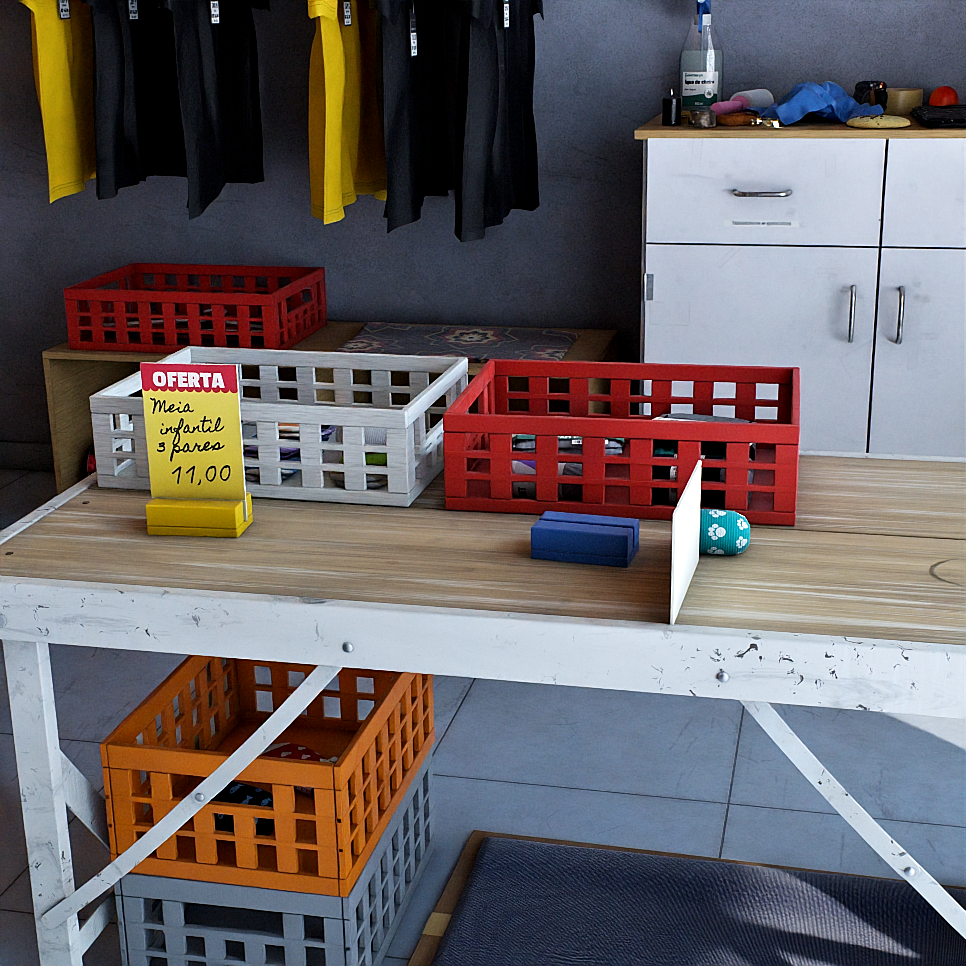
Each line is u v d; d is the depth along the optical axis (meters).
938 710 1.343
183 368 1.616
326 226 3.464
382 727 1.805
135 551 1.605
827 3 3.089
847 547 1.580
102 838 1.789
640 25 3.183
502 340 3.255
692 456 1.640
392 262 3.455
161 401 1.632
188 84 2.945
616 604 1.444
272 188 3.466
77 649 2.763
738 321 2.876
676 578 1.391
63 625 1.521
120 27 2.990
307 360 1.985
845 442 2.899
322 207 2.945
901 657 1.337
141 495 1.785
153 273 3.520
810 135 2.750
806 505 1.708
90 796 1.753
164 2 2.829
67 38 3.062
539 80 3.262
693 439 1.634
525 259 3.384
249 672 2.076
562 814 2.181
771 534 1.621
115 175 3.034
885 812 2.173
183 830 1.724
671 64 3.192
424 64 3.019
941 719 2.444
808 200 2.783
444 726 2.448
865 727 2.421
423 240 3.423
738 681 1.378
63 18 3.006
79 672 2.669
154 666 2.687
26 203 3.613
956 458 1.865
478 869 2.021
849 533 1.624
